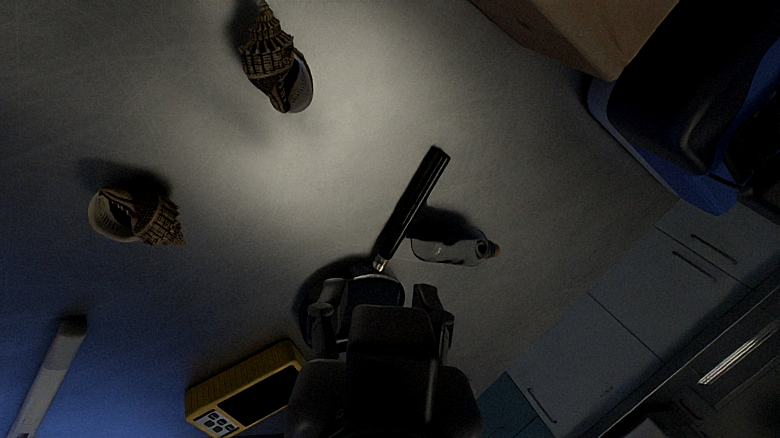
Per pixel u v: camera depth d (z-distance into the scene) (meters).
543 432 1.691
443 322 0.173
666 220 1.626
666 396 1.662
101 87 0.198
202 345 0.332
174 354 0.324
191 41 0.203
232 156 0.248
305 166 0.275
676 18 0.290
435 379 0.094
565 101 0.350
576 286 0.595
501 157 0.356
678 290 1.521
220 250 0.285
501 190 0.384
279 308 0.346
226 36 0.209
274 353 0.363
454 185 0.351
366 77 0.256
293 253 0.316
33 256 0.232
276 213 0.287
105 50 0.190
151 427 0.365
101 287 0.262
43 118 0.195
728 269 1.437
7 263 0.228
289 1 0.212
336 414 0.100
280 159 0.264
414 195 0.323
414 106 0.285
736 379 1.770
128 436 0.358
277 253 0.309
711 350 1.472
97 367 0.298
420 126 0.297
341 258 0.343
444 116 0.302
